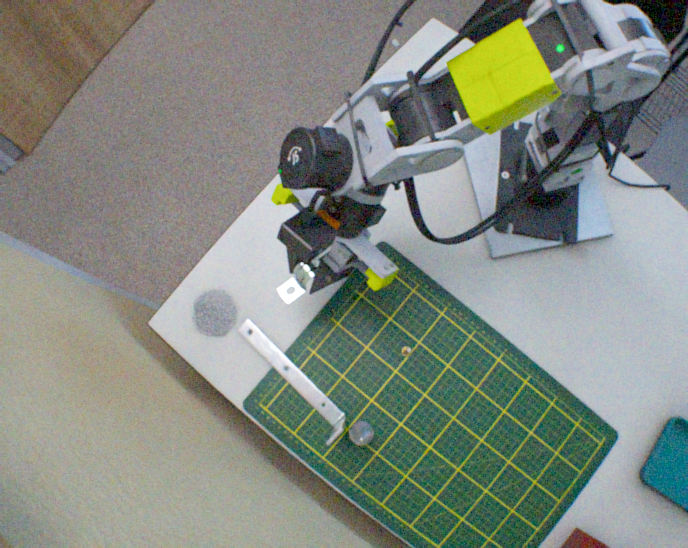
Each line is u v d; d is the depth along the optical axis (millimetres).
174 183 1512
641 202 714
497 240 691
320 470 633
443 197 714
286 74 1593
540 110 555
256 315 679
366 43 1619
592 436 638
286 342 671
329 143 422
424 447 638
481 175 712
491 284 687
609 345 667
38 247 1472
